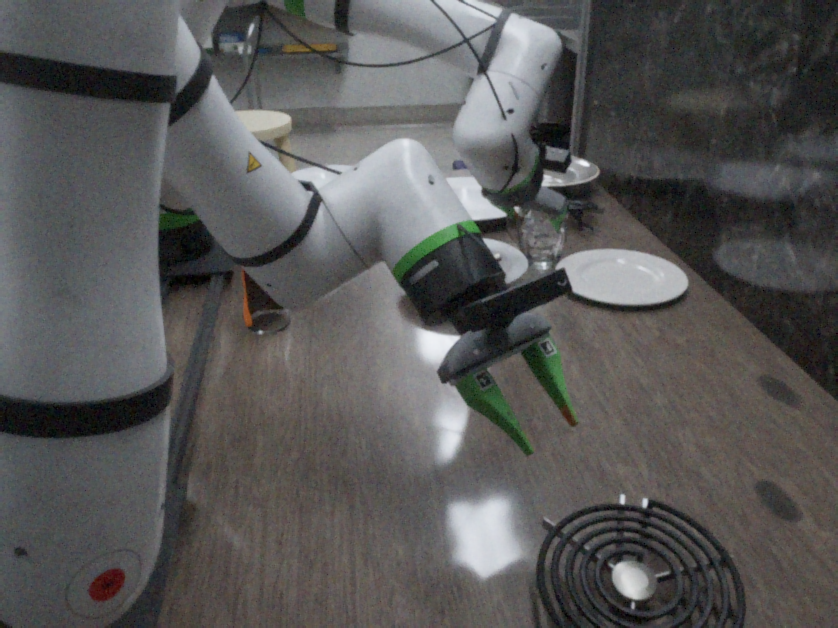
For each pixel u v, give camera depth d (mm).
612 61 1670
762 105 1111
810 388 1020
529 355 778
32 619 454
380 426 958
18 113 372
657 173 1484
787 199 1067
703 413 972
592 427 949
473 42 1053
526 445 712
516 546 771
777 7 1057
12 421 410
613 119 1689
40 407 408
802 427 943
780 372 1057
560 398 763
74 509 435
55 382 411
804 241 1036
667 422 956
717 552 760
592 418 966
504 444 921
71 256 400
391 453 909
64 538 438
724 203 1239
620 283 1304
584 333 1165
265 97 5074
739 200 1193
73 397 416
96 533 448
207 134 632
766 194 1118
